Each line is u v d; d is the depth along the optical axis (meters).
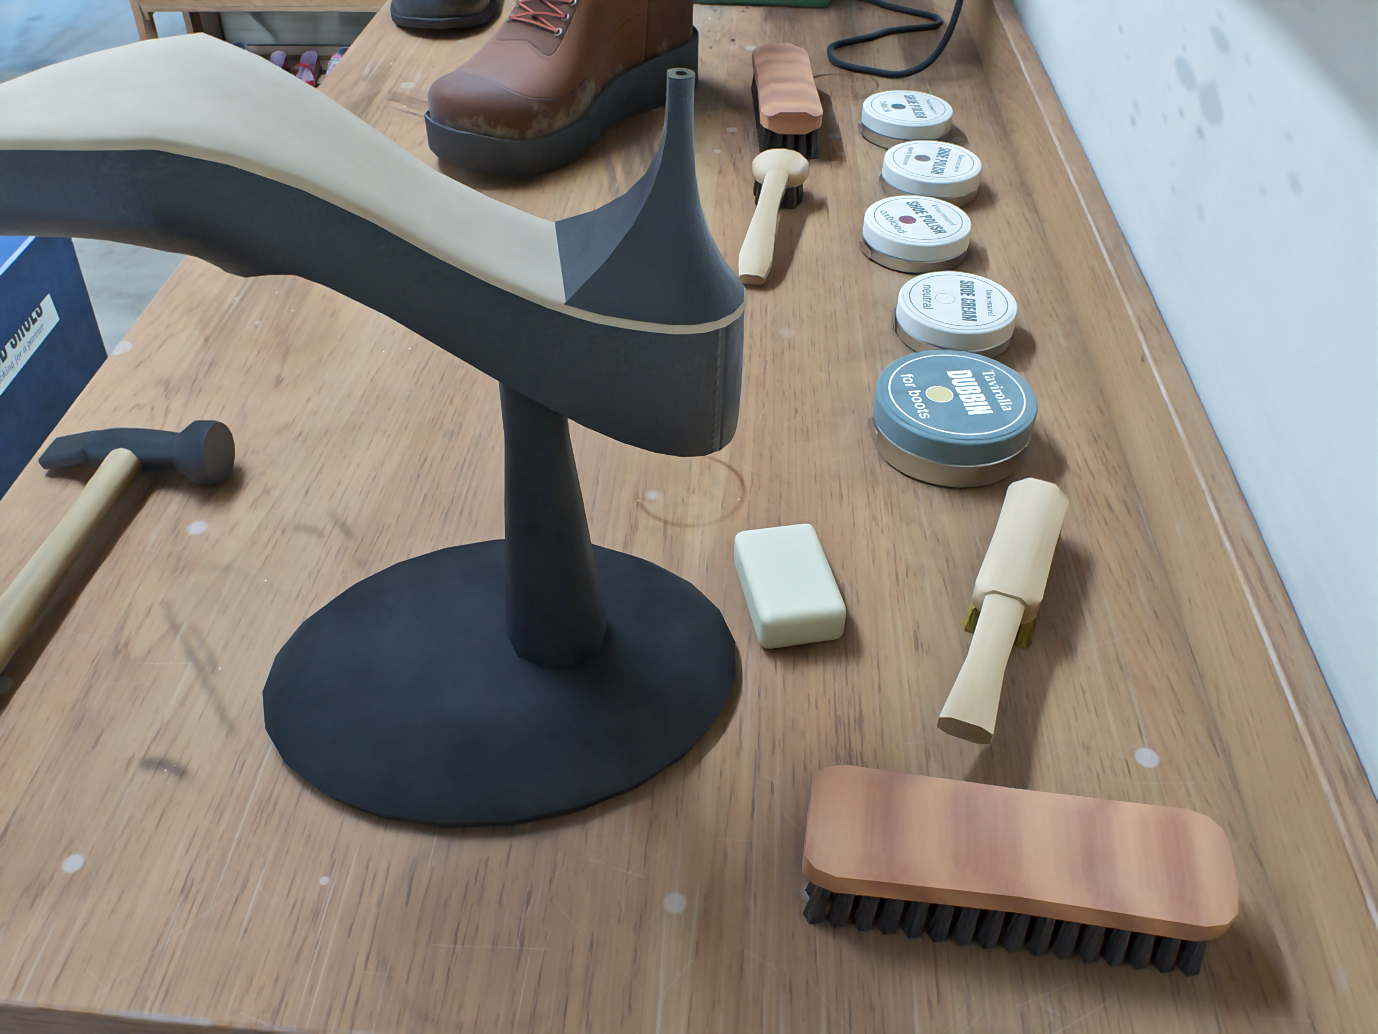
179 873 0.436
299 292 0.754
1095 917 0.391
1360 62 0.434
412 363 0.692
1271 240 0.509
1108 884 0.391
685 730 0.476
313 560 0.566
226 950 0.413
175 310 0.737
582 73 0.879
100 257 2.552
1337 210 0.450
